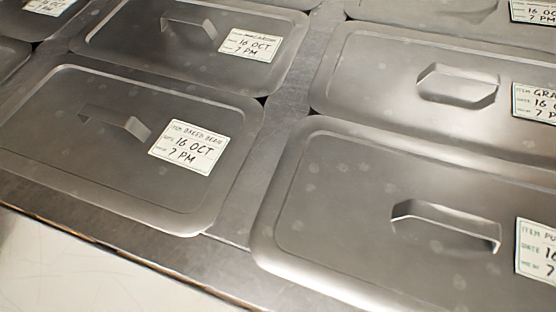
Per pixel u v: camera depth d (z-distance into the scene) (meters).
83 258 0.264
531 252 0.242
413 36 0.381
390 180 0.285
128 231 0.274
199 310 0.237
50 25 0.440
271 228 0.264
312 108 0.348
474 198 0.271
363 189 0.282
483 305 0.227
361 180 0.287
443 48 0.373
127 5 0.462
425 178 0.284
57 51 0.414
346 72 0.361
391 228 0.262
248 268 0.251
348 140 0.311
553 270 0.235
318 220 0.269
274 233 0.265
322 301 0.235
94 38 0.424
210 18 0.432
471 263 0.243
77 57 0.399
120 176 0.305
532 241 0.247
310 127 0.318
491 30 0.384
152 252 0.263
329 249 0.256
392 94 0.339
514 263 0.241
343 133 0.311
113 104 0.357
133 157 0.316
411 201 0.249
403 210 0.253
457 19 0.399
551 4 0.400
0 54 0.418
